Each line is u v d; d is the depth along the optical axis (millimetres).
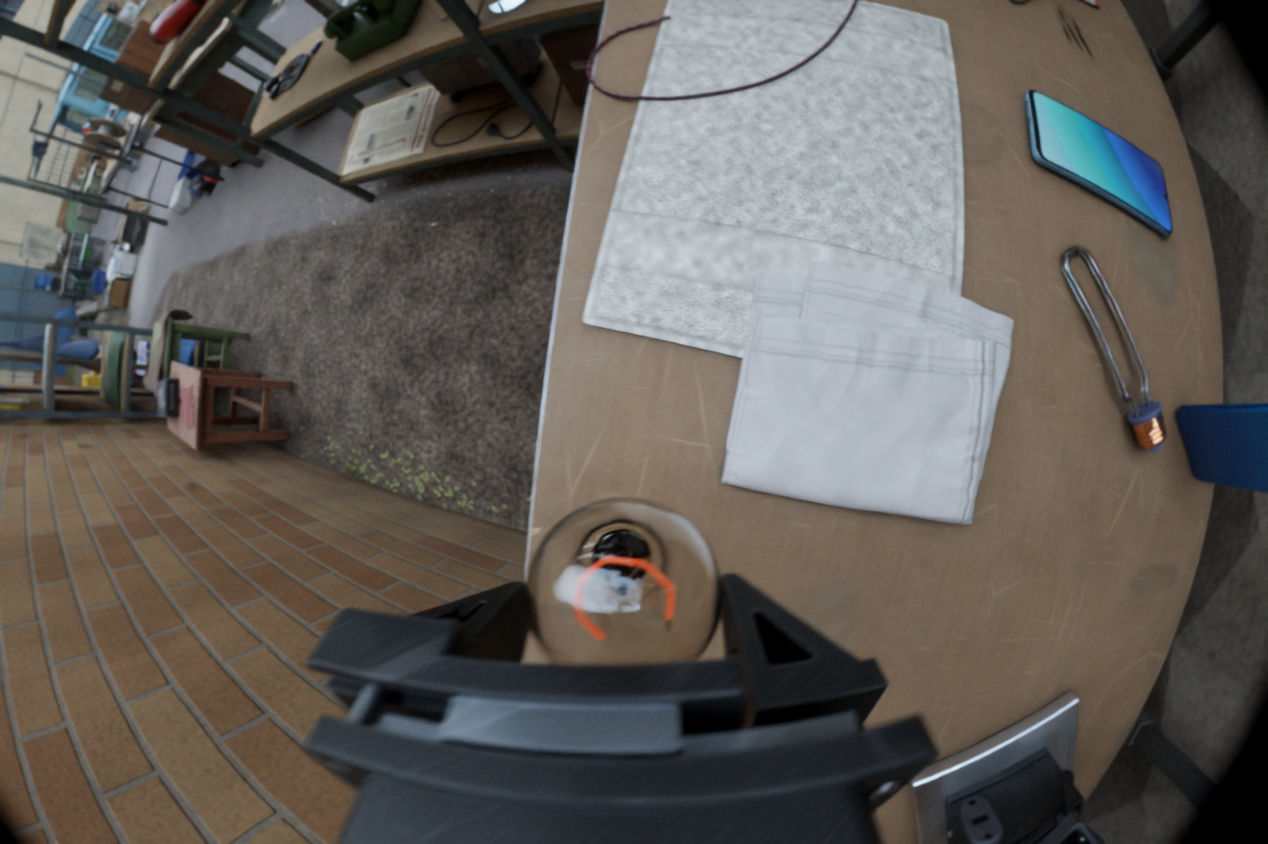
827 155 228
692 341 256
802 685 72
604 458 277
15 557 261
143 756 173
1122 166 139
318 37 769
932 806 172
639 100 273
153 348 1311
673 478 262
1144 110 121
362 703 58
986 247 197
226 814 173
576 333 285
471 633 80
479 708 57
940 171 202
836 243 228
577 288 285
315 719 340
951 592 201
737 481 241
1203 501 114
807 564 234
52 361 866
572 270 287
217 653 372
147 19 2458
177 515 692
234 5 385
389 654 65
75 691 175
